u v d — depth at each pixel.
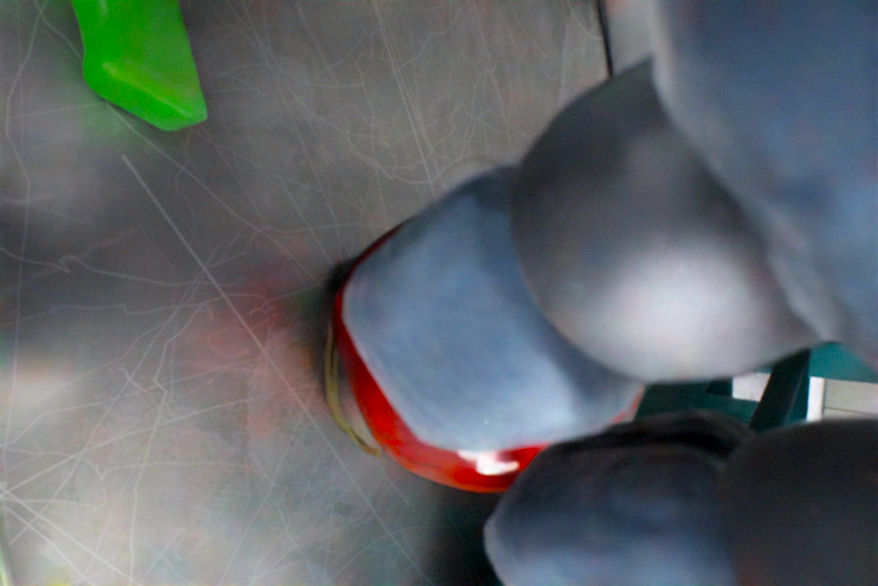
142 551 0.104
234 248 0.111
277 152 0.116
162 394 0.103
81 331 0.092
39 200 0.085
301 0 0.116
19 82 0.082
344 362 0.100
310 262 0.125
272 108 0.114
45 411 0.089
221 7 0.103
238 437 0.116
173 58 0.083
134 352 0.098
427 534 0.170
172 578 0.109
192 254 0.105
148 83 0.080
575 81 0.209
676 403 0.241
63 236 0.088
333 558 0.141
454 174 0.161
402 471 0.158
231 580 0.119
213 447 0.112
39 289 0.086
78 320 0.091
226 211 0.109
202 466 0.111
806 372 0.260
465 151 0.164
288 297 0.122
